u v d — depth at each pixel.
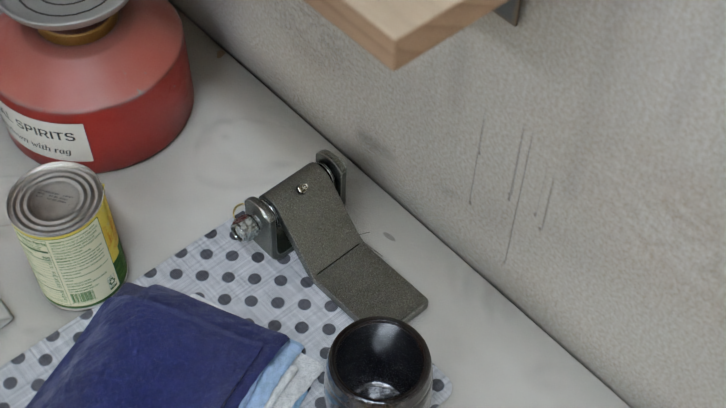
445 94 0.764
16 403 0.783
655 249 0.667
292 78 0.953
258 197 0.915
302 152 0.949
